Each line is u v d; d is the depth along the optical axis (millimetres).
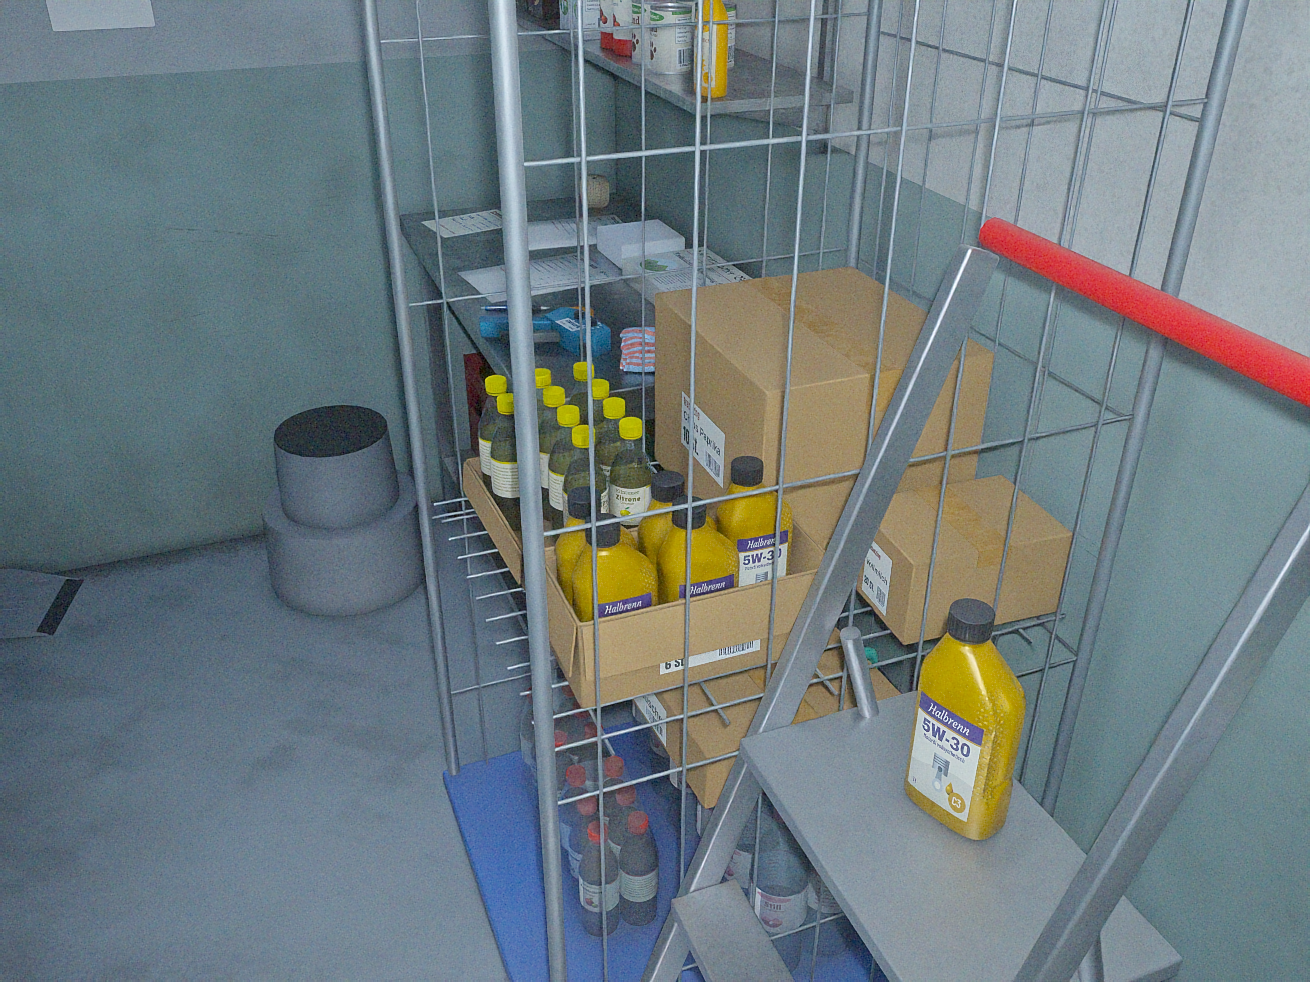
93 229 2745
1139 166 1403
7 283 2731
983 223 1182
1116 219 1454
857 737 1262
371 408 3218
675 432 1864
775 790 1193
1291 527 762
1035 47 1534
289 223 2904
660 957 1392
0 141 2591
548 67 2960
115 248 2782
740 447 1628
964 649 1069
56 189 2677
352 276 3026
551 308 2382
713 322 1727
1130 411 1492
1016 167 1613
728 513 1485
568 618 1376
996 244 1055
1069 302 1562
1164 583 1491
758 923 1315
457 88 2902
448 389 3278
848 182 2037
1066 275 976
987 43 1623
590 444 1133
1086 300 1530
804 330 1701
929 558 1480
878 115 1911
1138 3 1359
